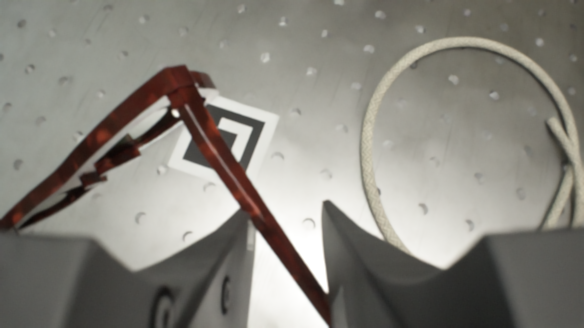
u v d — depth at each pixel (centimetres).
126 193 41.0
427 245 40.5
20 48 45.8
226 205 41.0
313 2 49.1
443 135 44.3
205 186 42.2
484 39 47.3
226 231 10.4
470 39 47.1
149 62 45.7
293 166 42.6
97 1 48.2
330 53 46.9
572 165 42.1
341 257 10.1
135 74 45.2
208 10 48.2
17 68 45.0
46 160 41.6
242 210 12.6
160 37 46.8
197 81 13.5
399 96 45.6
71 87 44.4
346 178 42.4
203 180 41.7
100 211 40.3
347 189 42.0
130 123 12.6
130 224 40.0
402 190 42.2
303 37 47.5
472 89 46.3
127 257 39.0
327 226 12.5
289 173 42.3
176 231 40.0
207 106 44.2
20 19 47.2
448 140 44.2
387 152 43.5
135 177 41.5
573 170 42.1
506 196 42.5
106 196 40.8
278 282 38.9
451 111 45.3
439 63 47.2
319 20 48.3
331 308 12.4
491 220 41.6
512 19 50.0
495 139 44.5
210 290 7.2
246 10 49.4
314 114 44.5
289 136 43.6
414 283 5.0
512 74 47.3
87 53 45.8
